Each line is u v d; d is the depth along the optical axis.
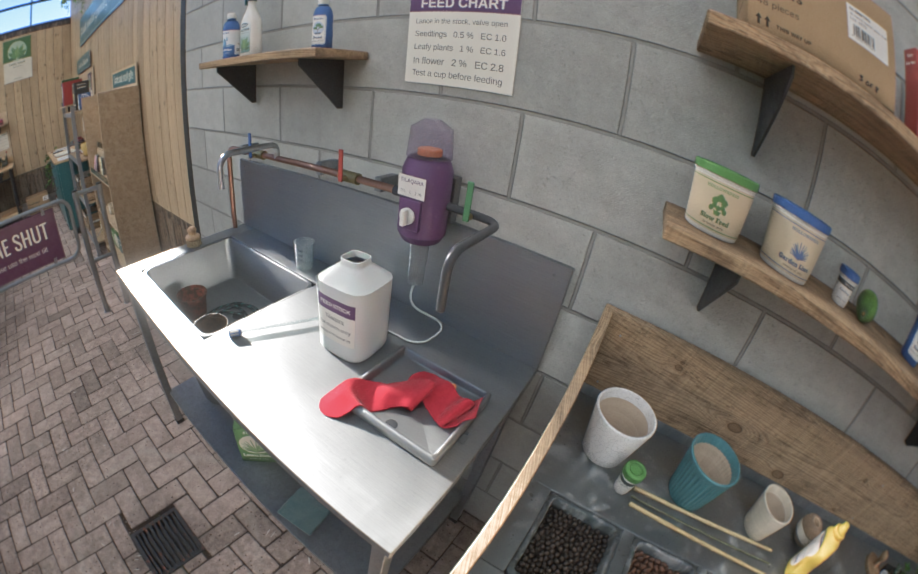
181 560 1.175
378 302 0.889
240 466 1.333
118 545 1.115
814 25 0.155
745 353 0.567
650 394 0.730
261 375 0.886
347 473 0.683
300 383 0.876
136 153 2.292
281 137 1.303
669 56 0.481
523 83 0.712
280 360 0.936
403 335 1.053
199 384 1.549
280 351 0.965
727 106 0.442
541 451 0.542
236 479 1.503
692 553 0.459
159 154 2.178
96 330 2.236
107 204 2.950
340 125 1.102
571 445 0.721
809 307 0.312
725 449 0.543
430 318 1.128
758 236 0.486
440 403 0.835
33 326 2.176
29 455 1.330
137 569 1.054
